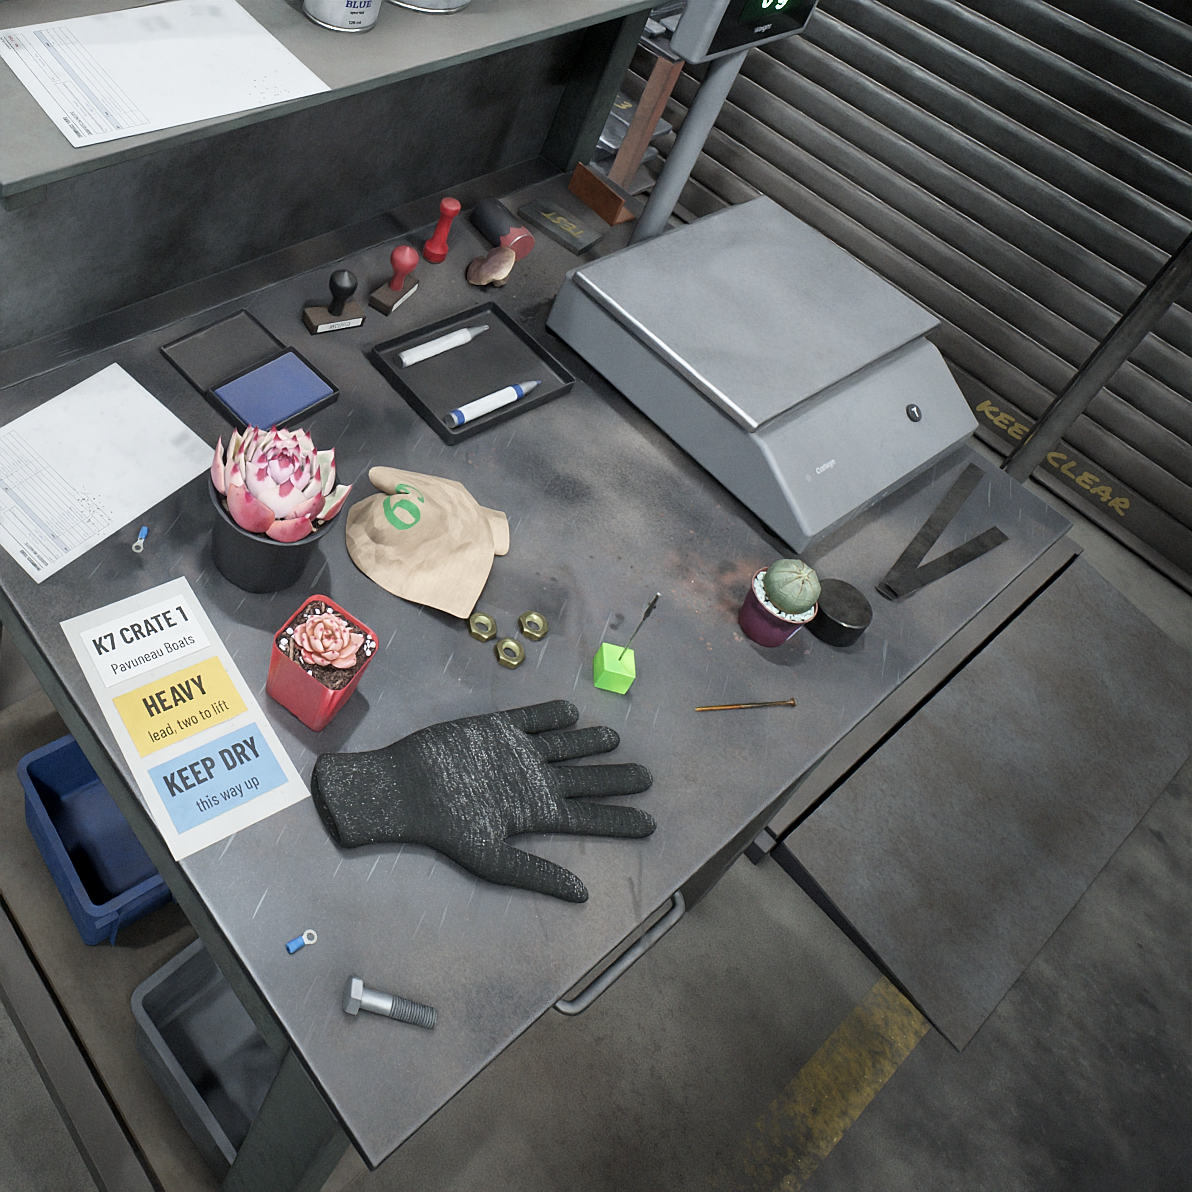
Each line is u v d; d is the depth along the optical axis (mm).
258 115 898
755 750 995
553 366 1291
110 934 1431
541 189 1554
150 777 899
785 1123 1594
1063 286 2475
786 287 1299
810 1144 1580
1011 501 1258
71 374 1190
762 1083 1626
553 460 1203
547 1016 1647
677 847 922
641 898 889
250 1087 1342
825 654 1077
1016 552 1205
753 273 1308
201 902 844
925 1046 1693
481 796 903
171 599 1014
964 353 2668
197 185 1230
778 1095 1618
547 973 840
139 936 1445
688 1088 1608
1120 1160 1622
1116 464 2484
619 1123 1565
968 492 1255
